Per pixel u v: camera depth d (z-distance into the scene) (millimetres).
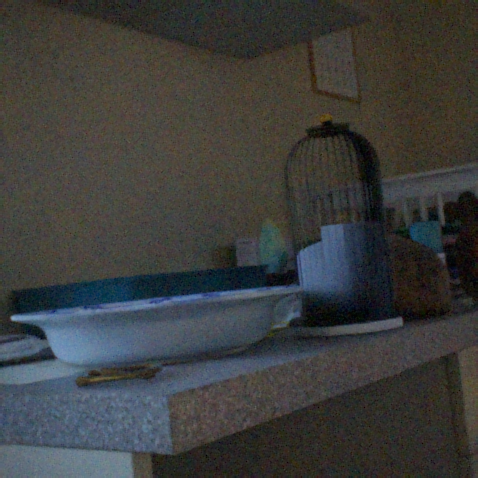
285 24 1493
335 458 1114
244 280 1184
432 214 2345
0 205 1160
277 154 1776
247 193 1665
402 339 790
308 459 1142
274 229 1312
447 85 2308
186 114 1532
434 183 1591
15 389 639
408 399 1044
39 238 1210
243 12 1401
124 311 660
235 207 1625
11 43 1211
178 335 691
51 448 582
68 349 722
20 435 604
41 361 902
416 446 1038
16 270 1169
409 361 797
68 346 720
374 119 2194
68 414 569
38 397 590
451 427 1008
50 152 1248
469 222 1186
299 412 1150
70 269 1252
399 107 2338
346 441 1103
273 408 600
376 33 2271
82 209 1288
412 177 1600
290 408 618
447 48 2306
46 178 1235
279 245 1299
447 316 933
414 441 1040
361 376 714
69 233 1260
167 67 1503
